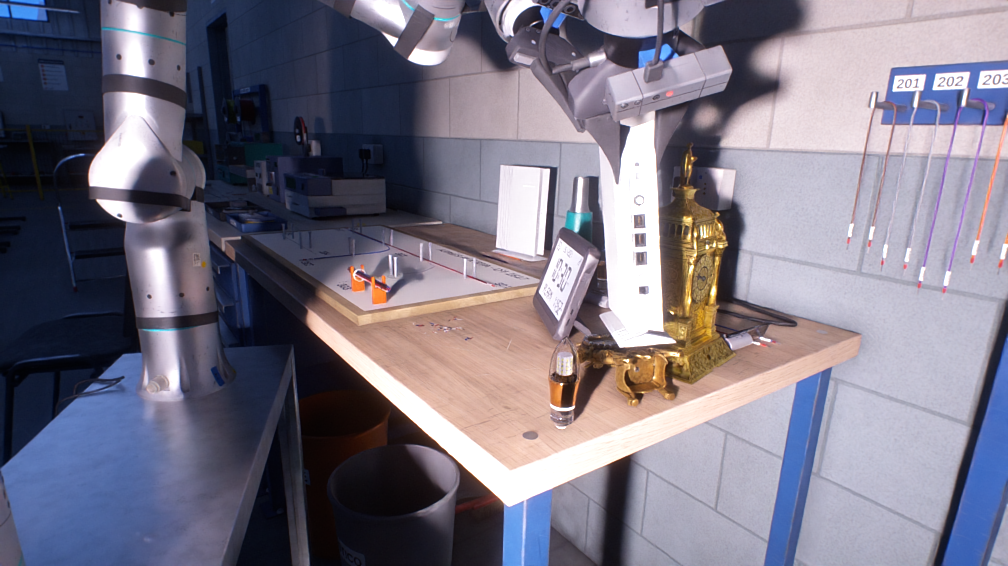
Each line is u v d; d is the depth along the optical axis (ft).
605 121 1.718
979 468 2.380
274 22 11.418
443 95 6.561
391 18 2.801
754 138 3.595
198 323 3.163
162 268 2.999
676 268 2.554
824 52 3.186
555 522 5.972
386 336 2.978
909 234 2.978
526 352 2.809
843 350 3.105
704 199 3.785
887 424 3.199
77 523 2.153
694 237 2.459
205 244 3.170
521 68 5.356
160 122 2.690
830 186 3.265
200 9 17.341
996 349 2.748
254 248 4.977
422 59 2.953
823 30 3.174
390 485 4.985
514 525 2.082
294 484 4.211
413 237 5.477
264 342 5.648
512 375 2.536
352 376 8.119
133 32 2.542
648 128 1.907
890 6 2.899
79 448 2.654
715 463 4.200
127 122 2.621
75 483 2.394
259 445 2.728
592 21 1.385
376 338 2.946
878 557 3.342
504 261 4.767
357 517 4.006
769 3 3.395
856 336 3.174
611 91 1.399
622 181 1.935
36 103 38.207
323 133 10.012
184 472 2.493
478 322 3.239
